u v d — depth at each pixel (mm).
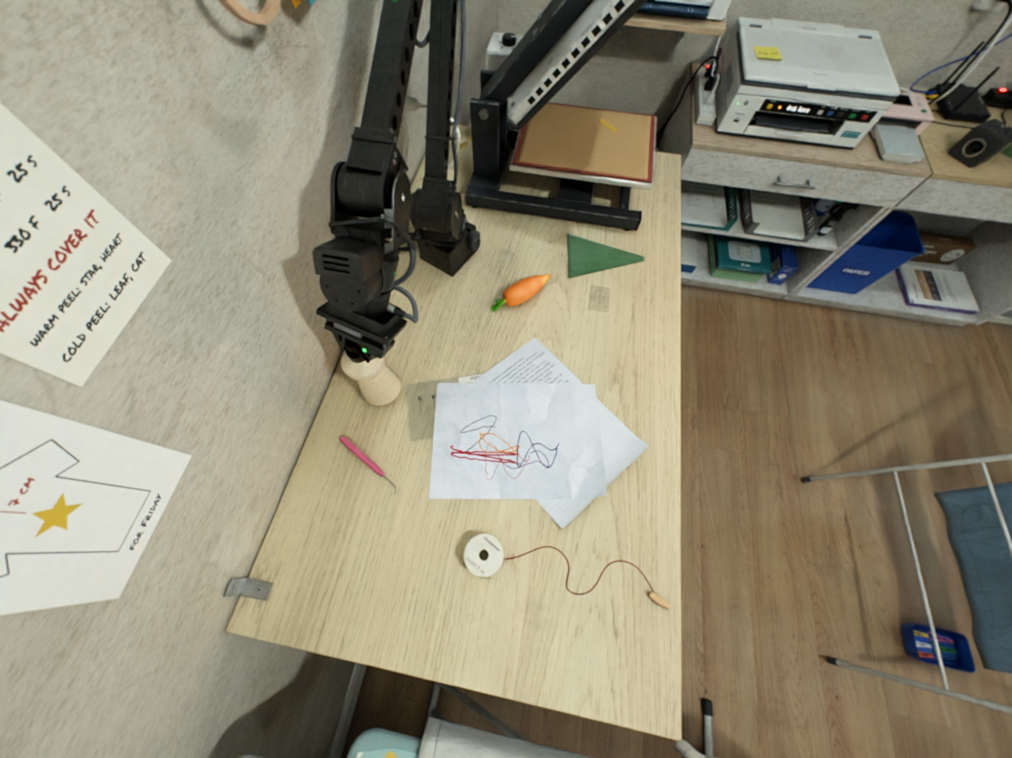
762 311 1903
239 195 459
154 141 356
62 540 339
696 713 1251
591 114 887
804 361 1790
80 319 322
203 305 437
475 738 567
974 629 1108
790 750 1216
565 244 885
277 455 622
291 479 660
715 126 1353
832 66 1198
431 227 710
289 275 572
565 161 820
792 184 1339
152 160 357
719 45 1473
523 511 642
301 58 519
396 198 444
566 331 788
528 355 761
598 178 808
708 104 1346
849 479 1567
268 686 725
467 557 590
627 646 566
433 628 572
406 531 627
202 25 381
